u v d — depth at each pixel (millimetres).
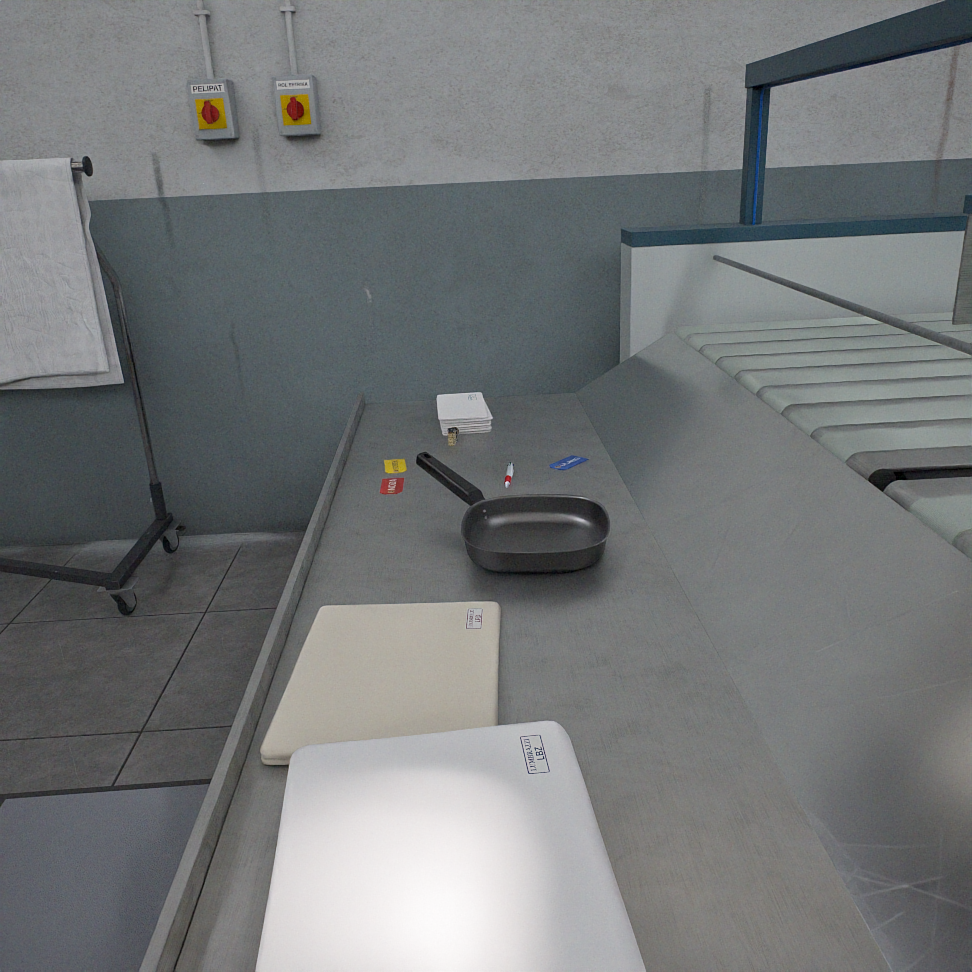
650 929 775
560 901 711
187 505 3204
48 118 2730
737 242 2441
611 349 3061
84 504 3187
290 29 2644
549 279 2967
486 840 779
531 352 3054
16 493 3161
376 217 2874
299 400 3081
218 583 2864
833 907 788
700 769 972
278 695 1145
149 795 1887
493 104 2767
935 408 1608
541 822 796
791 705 1034
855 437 1472
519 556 1414
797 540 1300
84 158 2401
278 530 3254
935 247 2468
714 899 803
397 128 2781
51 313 2537
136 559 2729
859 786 889
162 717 2172
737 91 2782
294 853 774
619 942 672
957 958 704
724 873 831
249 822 925
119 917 1580
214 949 776
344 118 2764
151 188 2815
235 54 2688
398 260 2925
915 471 1355
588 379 3096
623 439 2021
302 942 686
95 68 2686
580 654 1206
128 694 2275
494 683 1114
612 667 1172
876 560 1159
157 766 1993
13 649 2520
